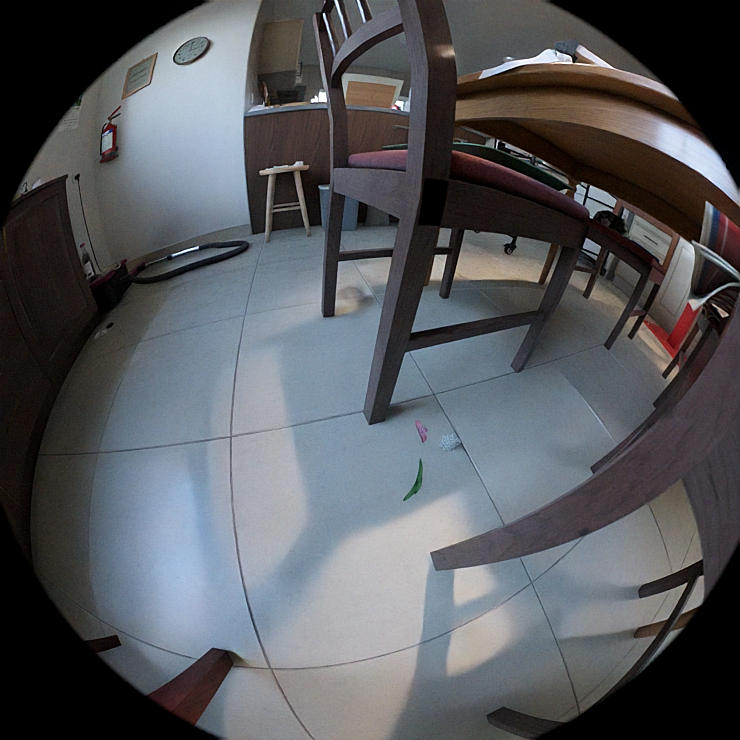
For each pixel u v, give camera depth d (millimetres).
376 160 337
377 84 919
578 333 817
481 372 613
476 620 226
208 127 773
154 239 1119
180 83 388
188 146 802
